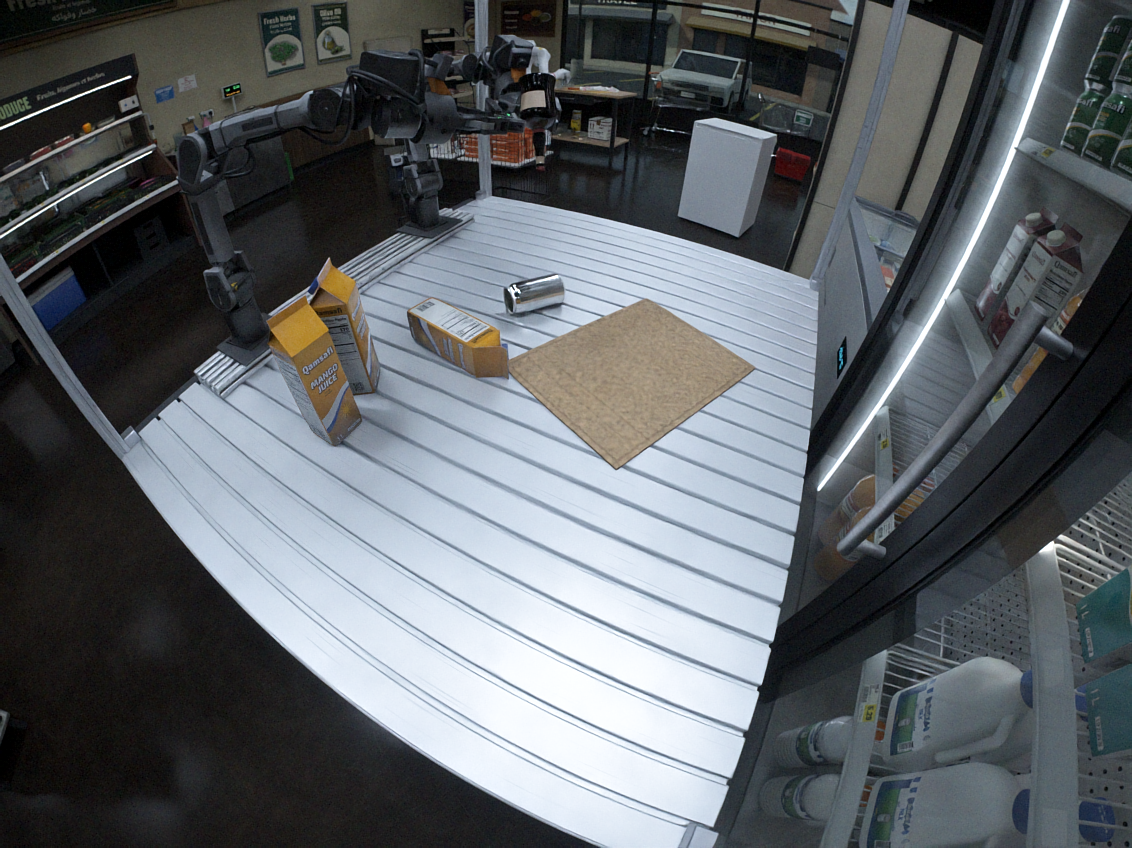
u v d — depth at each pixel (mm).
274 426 669
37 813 482
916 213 1790
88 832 522
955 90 1287
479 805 901
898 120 1544
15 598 922
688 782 372
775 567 553
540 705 438
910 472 388
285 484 594
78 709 767
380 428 698
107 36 1672
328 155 4728
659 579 539
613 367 806
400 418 699
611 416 722
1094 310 201
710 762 387
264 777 843
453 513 588
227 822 716
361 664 437
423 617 486
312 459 630
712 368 823
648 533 584
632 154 5032
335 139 4693
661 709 429
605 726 415
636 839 330
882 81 698
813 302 1052
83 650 911
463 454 658
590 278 1035
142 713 851
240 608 1183
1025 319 242
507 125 558
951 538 346
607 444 681
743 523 600
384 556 547
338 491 595
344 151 4920
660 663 466
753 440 709
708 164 3065
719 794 361
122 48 1854
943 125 1433
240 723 934
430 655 456
